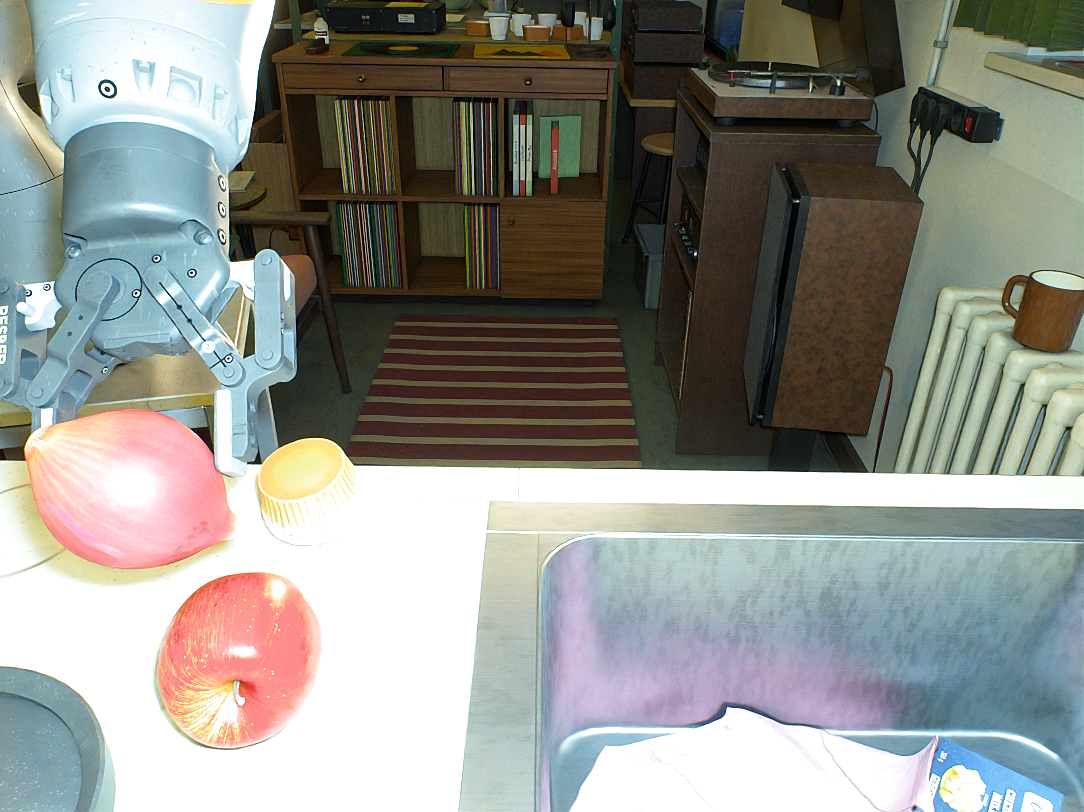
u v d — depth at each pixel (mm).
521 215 2946
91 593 501
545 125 3077
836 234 1520
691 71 2213
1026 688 614
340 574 519
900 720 631
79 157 389
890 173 1650
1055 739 614
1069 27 1201
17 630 474
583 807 575
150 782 392
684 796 568
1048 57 1406
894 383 1947
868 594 575
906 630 590
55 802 365
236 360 386
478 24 3195
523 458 2252
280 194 3347
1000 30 1349
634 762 603
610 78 2733
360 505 543
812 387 1676
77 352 387
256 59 449
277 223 2273
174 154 395
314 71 2722
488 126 2839
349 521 537
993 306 1335
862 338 1611
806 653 600
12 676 419
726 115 1903
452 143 3204
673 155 2419
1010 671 608
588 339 2905
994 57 1432
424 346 2836
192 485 359
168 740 412
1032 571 566
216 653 370
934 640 594
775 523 567
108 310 394
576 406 2501
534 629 478
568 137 3119
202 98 404
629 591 574
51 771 378
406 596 503
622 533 555
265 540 547
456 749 411
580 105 3135
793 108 1895
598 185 3098
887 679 611
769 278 1640
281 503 509
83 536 342
